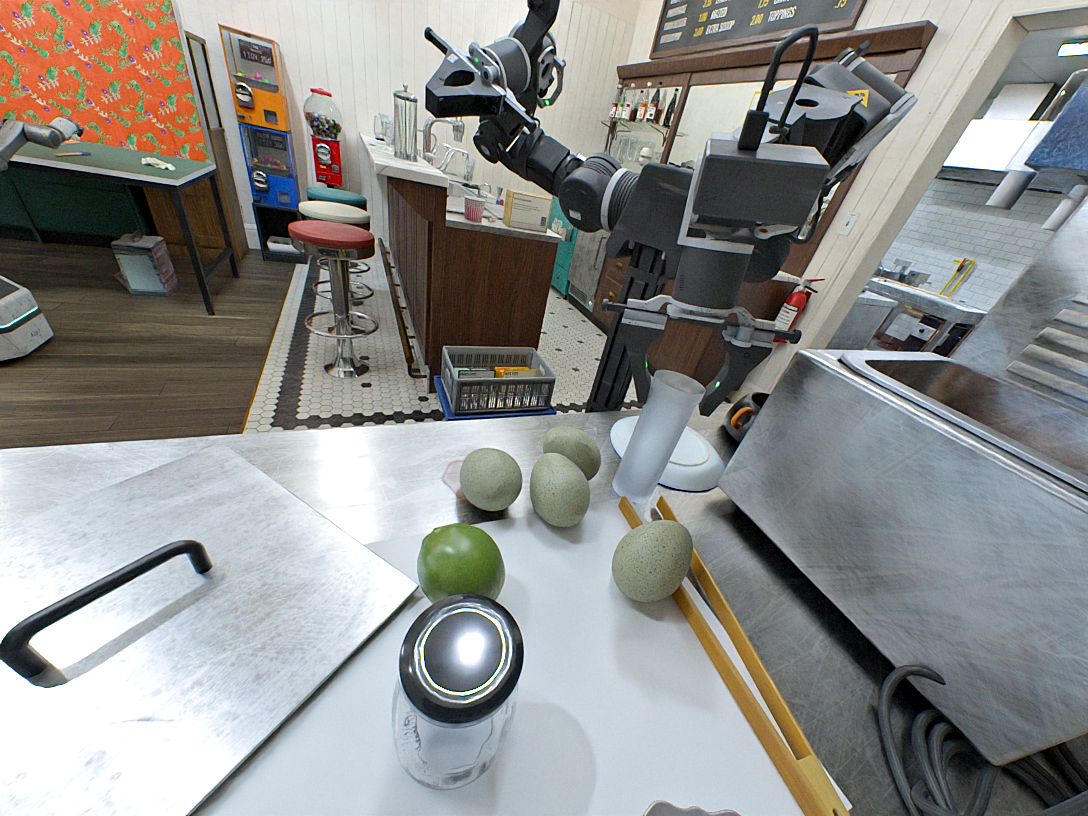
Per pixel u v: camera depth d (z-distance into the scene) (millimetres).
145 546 281
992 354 476
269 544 302
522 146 704
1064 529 237
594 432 546
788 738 270
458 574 263
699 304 333
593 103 3872
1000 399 418
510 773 228
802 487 381
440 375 2141
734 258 313
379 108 3297
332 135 3076
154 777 192
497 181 3951
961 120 1800
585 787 230
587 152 4114
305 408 1858
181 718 211
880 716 298
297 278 3148
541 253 1958
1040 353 440
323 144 3041
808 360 368
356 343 2474
